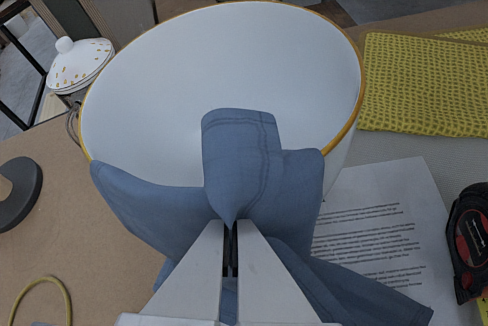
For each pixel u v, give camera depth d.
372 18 1.015
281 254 0.113
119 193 0.155
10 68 2.984
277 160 0.105
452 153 0.156
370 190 0.190
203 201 0.123
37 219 0.383
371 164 0.197
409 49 0.201
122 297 0.273
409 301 0.136
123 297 0.273
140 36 0.214
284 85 0.207
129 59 0.225
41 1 0.354
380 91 0.207
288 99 0.212
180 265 0.097
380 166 0.191
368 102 0.209
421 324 0.121
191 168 0.277
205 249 0.102
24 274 0.352
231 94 0.251
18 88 2.574
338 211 0.200
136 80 0.240
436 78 0.176
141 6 0.685
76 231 0.339
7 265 0.375
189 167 0.278
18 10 0.637
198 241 0.108
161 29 0.212
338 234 0.194
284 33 0.170
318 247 0.199
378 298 0.150
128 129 0.252
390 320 0.137
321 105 0.177
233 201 0.104
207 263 0.094
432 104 0.172
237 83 0.240
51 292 0.318
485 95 0.144
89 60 0.257
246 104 0.248
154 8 0.919
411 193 0.169
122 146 0.246
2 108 0.962
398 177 0.179
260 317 0.066
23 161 0.438
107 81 0.222
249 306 0.071
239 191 0.104
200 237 0.110
